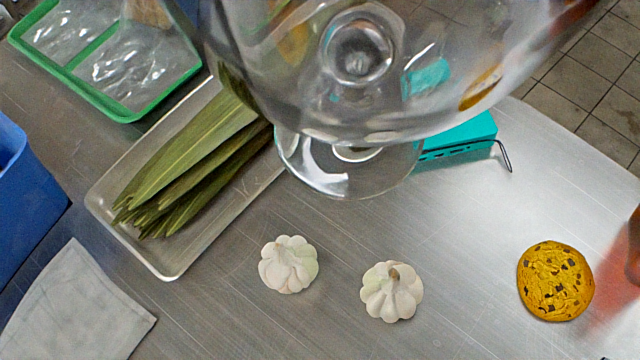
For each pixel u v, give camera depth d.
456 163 0.595
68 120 0.640
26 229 0.550
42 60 0.660
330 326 0.548
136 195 0.546
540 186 0.586
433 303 0.552
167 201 0.550
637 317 0.543
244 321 0.552
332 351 0.541
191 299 0.560
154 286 0.565
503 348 0.538
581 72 1.636
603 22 1.715
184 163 0.557
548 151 0.599
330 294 0.557
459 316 0.547
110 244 0.582
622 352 0.534
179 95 0.638
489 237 0.570
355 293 0.556
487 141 0.588
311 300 0.555
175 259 0.572
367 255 0.567
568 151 0.599
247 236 0.577
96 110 0.641
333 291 0.557
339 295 0.556
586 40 1.683
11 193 0.493
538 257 0.550
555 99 1.601
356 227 0.576
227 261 0.570
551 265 0.546
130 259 0.575
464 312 0.548
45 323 0.554
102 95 0.645
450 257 0.564
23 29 0.708
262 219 0.582
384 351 0.540
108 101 0.641
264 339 0.546
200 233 0.579
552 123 0.610
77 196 0.603
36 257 0.582
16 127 0.478
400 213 0.579
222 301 0.558
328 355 0.540
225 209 0.586
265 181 0.572
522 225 0.573
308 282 0.542
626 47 1.678
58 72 0.644
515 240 0.568
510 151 0.599
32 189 0.520
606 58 1.658
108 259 0.576
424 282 0.558
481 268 0.560
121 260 0.575
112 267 0.574
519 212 0.577
